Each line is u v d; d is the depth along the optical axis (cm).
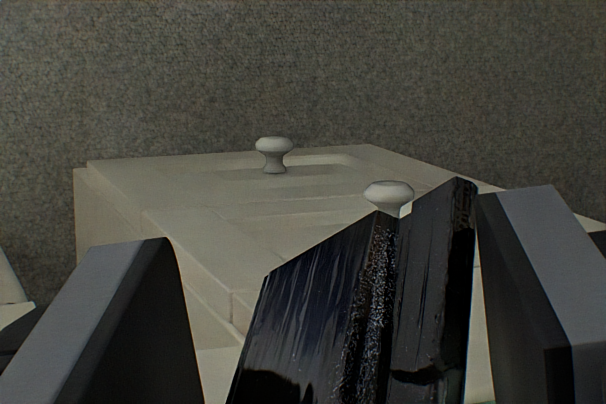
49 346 7.3
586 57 129.0
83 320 7.7
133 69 110.5
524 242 7.9
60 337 7.5
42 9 106.3
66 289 8.5
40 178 109.1
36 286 110.8
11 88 106.6
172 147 113.3
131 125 111.4
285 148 94.8
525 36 125.5
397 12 119.4
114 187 89.7
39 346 7.4
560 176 130.5
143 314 8.4
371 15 118.5
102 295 8.2
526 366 7.1
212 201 83.3
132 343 7.9
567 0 126.7
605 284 6.9
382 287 9.6
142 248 9.3
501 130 126.5
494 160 126.9
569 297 6.8
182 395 9.4
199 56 112.7
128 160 102.8
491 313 9.3
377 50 119.4
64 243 111.1
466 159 125.6
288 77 116.4
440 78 122.6
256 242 70.1
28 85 107.1
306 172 96.6
